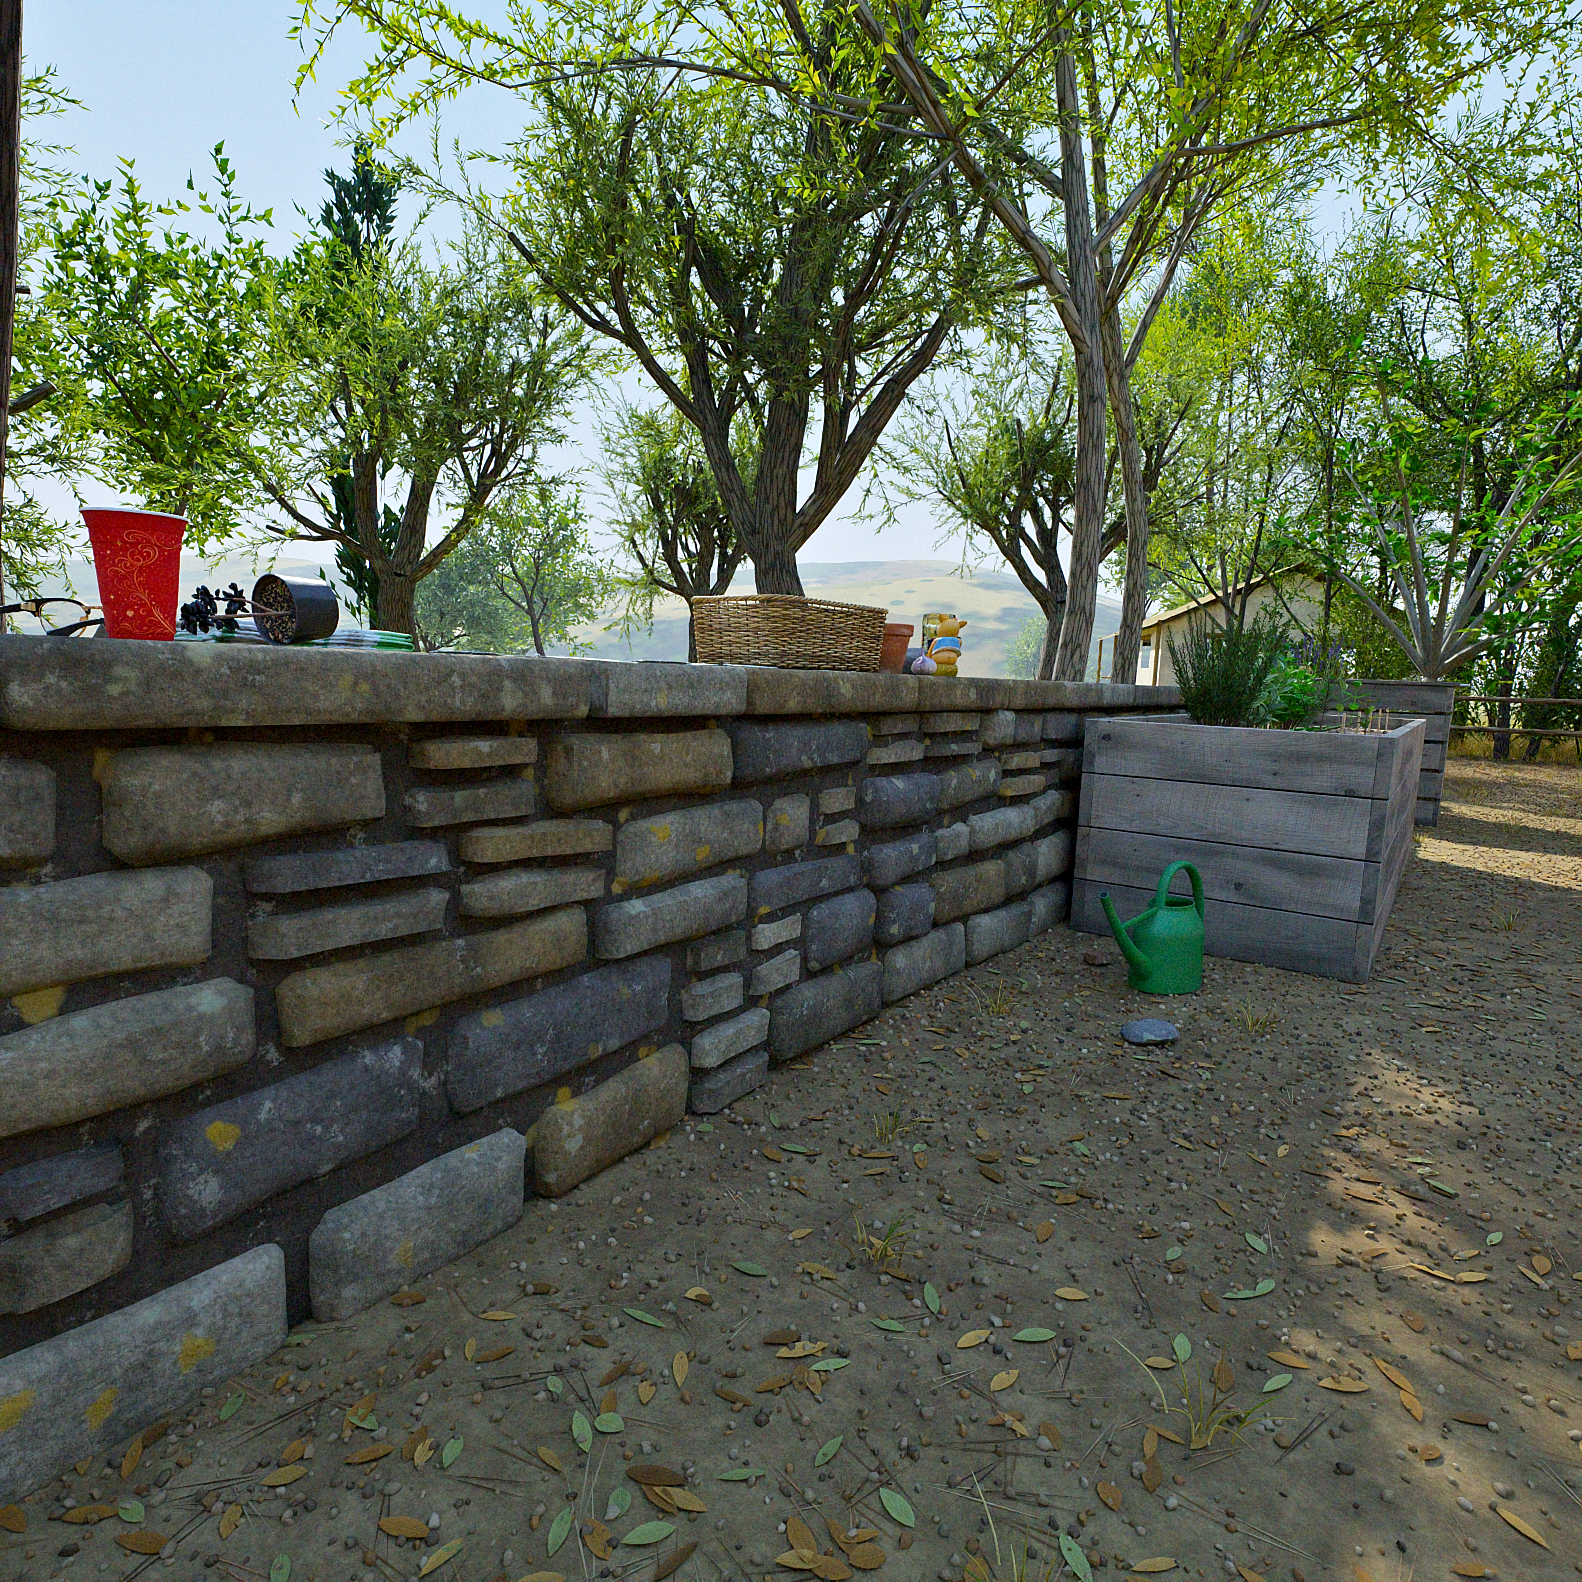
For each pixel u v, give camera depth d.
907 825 2.004
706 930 1.460
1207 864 2.540
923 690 1.940
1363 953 2.347
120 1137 0.855
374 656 0.956
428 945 1.088
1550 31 5.337
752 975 1.629
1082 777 2.716
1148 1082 1.711
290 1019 0.955
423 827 1.076
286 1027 0.957
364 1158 1.058
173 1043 0.840
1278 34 4.533
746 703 1.496
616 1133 1.349
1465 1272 1.184
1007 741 2.339
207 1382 0.918
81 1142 0.830
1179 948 2.199
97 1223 0.829
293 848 0.957
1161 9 6.170
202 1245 0.924
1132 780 2.636
